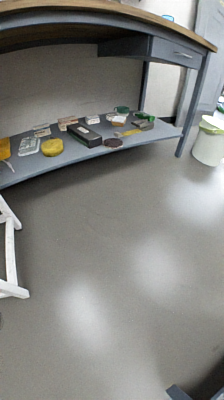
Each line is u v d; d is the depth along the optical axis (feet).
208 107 5.555
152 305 1.660
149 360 1.170
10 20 0.647
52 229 2.362
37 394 0.740
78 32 1.805
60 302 1.637
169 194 2.998
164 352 1.227
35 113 3.220
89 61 2.882
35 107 3.112
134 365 1.134
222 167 3.886
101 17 1.009
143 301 1.699
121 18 1.082
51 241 2.219
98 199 2.833
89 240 2.276
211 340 1.243
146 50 1.606
